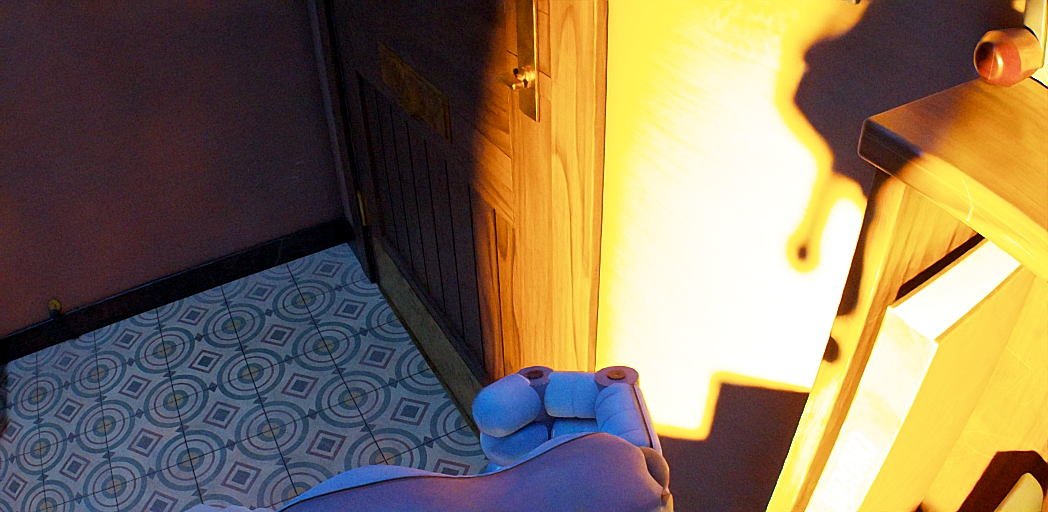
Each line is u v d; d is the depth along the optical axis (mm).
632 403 185
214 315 1872
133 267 1815
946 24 347
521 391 198
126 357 1740
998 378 366
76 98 1515
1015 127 249
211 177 1813
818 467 364
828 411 329
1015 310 323
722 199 589
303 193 1979
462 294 1350
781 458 617
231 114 1756
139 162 1686
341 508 133
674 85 596
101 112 1569
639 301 762
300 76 1801
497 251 1120
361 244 1906
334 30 1540
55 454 1462
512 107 886
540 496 146
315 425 1564
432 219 1368
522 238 988
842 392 322
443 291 1457
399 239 1642
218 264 1937
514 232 1037
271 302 1911
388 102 1346
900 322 277
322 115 1889
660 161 650
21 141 1480
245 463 1475
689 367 713
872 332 305
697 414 726
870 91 418
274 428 1558
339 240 2103
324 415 1588
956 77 354
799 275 532
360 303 1898
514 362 1214
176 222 1822
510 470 153
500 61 875
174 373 1695
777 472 628
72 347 1768
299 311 1878
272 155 1873
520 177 931
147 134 1663
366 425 1566
